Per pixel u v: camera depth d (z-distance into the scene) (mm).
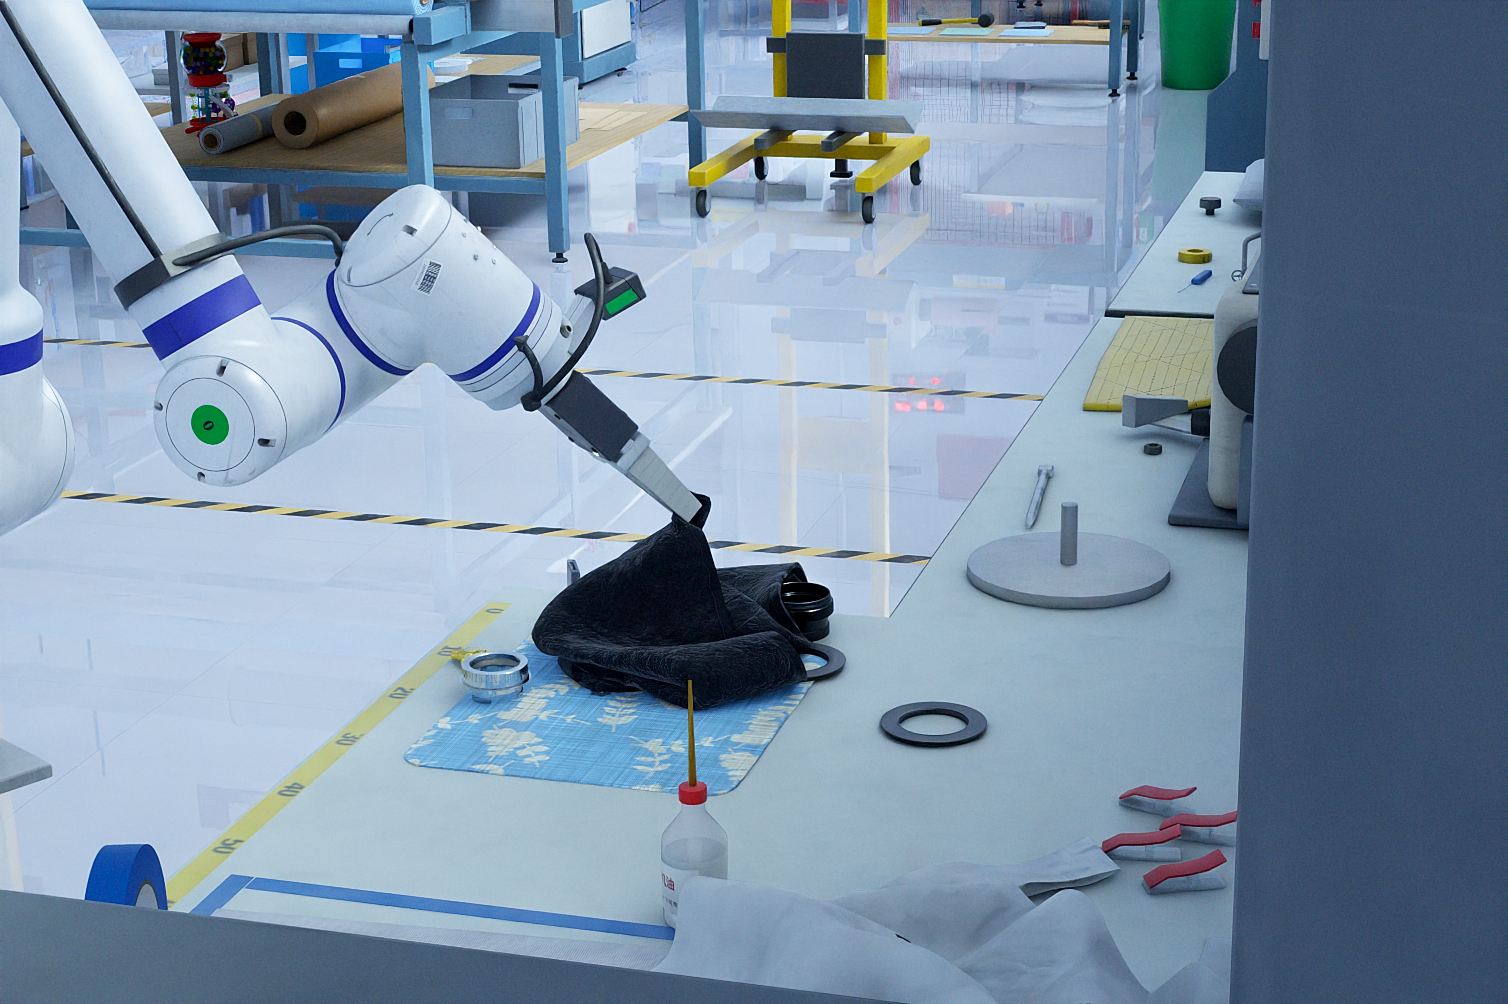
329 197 8514
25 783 2027
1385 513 189
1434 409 185
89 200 1845
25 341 2096
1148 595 2336
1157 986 1598
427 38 6321
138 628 4572
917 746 1968
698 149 8641
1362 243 183
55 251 7750
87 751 4038
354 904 1727
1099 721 2009
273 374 1853
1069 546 2386
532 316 1979
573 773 1926
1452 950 197
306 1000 258
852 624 2228
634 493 5293
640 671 2054
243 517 5185
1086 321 6659
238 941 271
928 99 10322
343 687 4281
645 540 2177
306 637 4513
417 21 6316
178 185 1865
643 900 1725
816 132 9596
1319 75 181
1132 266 7281
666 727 2009
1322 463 189
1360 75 180
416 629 4542
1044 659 2139
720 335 6585
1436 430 186
